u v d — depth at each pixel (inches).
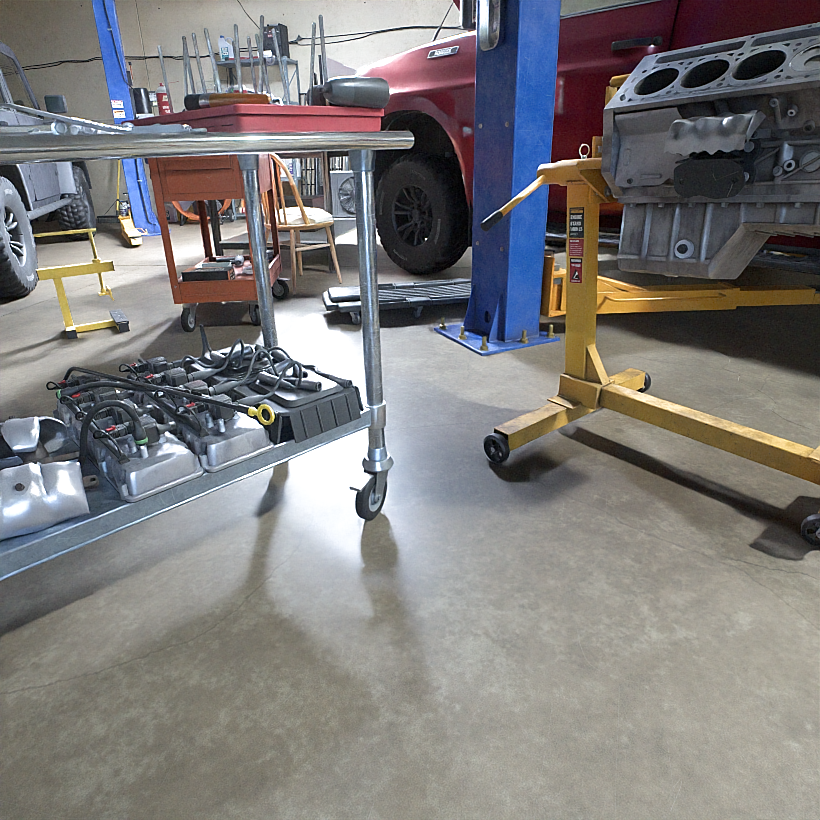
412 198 159.70
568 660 41.15
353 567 50.95
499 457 66.55
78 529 37.81
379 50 279.40
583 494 60.72
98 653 42.41
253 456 45.44
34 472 36.60
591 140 113.43
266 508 59.58
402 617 45.38
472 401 83.29
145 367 54.33
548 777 33.38
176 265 188.64
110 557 52.67
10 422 42.89
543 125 92.87
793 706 37.00
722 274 53.92
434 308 130.95
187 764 34.48
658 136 50.60
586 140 114.20
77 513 37.66
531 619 44.87
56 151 28.85
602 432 73.58
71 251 224.18
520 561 51.20
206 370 52.60
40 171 200.13
